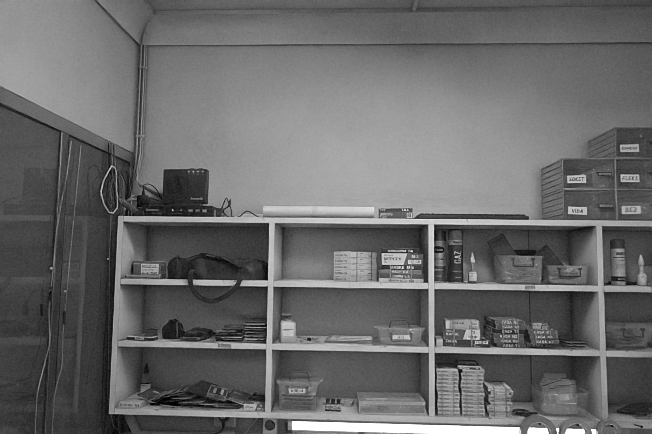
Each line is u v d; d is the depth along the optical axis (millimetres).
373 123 2158
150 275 1920
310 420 1854
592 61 2139
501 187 2112
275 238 1924
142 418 2098
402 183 2132
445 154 2134
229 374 2091
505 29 2145
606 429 2004
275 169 2160
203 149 2181
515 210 2102
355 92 2173
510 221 1862
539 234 2084
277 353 2002
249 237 2135
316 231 2124
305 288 2107
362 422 1846
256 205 2151
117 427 1997
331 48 2193
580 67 2139
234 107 2190
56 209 1620
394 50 2181
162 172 2180
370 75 2176
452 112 2147
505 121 2134
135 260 2038
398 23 2151
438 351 1836
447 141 2138
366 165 2144
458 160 2129
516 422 1803
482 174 2120
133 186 2181
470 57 2164
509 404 1827
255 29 2189
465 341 1852
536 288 1839
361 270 1955
